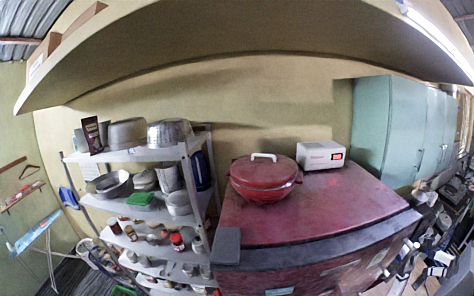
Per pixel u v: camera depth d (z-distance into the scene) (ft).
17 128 2.222
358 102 2.307
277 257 0.854
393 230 0.715
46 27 1.749
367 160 2.174
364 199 1.181
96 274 3.715
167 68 2.551
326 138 2.736
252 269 0.792
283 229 1.085
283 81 2.508
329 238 0.943
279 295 0.933
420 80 2.000
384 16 0.657
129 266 2.741
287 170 1.347
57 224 3.893
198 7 0.956
